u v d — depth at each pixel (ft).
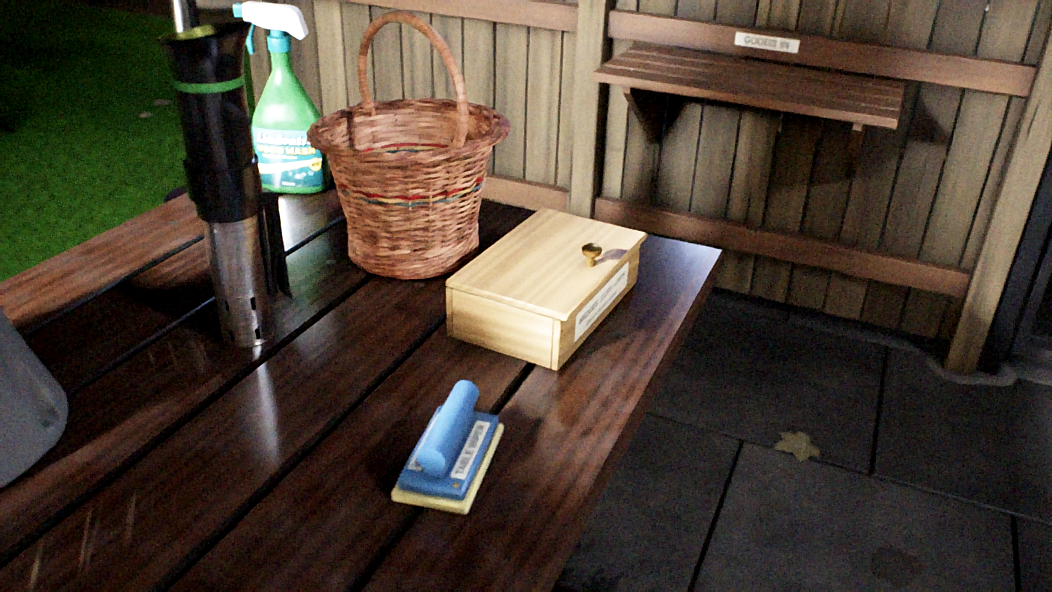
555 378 2.976
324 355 3.035
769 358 7.753
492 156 8.806
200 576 2.160
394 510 2.392
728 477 6.363
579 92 7.856
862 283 7.884
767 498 6.160
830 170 7.535
